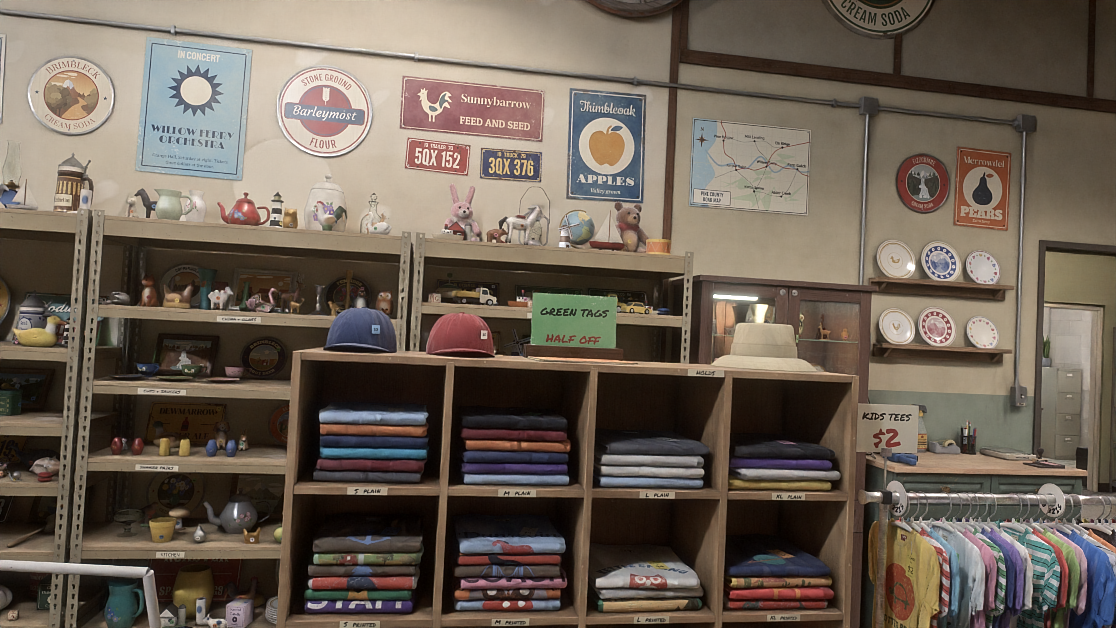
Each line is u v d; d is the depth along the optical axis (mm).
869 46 4061
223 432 3256
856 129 4038
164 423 3373
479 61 3696
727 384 1774
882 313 4029
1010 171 4190
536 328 1975
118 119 3408
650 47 3849
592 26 3798
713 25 3910
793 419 2113
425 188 3638
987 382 4141
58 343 3263
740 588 1802
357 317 1767
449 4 3676
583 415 1768
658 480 1768
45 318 3142
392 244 3119
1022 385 4179
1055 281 8224
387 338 1794
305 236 3060
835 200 4008
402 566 1680
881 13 4064
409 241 3128
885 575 1933
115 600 2978
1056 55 4261
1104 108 4290
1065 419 10807
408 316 3569
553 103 3755
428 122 3643
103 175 3392
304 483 1631
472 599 1697
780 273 3945
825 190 3999
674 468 1774
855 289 3560
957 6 4159
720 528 1764
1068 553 1894
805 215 3976
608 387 2095
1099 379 8292
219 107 3480
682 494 1751
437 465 1928
